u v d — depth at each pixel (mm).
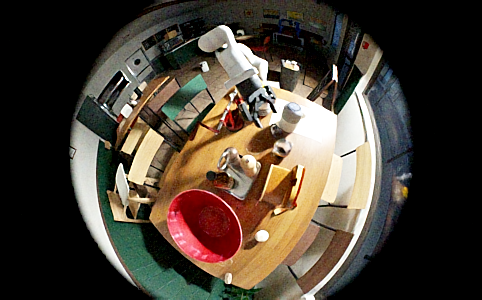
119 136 846
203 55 2996
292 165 463
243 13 2150
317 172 432
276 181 369
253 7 1640
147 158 669
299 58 2197
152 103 831
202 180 491
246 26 3016
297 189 290
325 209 741
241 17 2449
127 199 504
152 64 2787
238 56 220
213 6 1686
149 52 2144
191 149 560
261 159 493
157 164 1432
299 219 369
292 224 367
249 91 279
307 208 381
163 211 446
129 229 460
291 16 1543
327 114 536
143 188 1308
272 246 338
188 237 320
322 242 467
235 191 452
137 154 576
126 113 907
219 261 224
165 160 1435
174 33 1450
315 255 411
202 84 872
